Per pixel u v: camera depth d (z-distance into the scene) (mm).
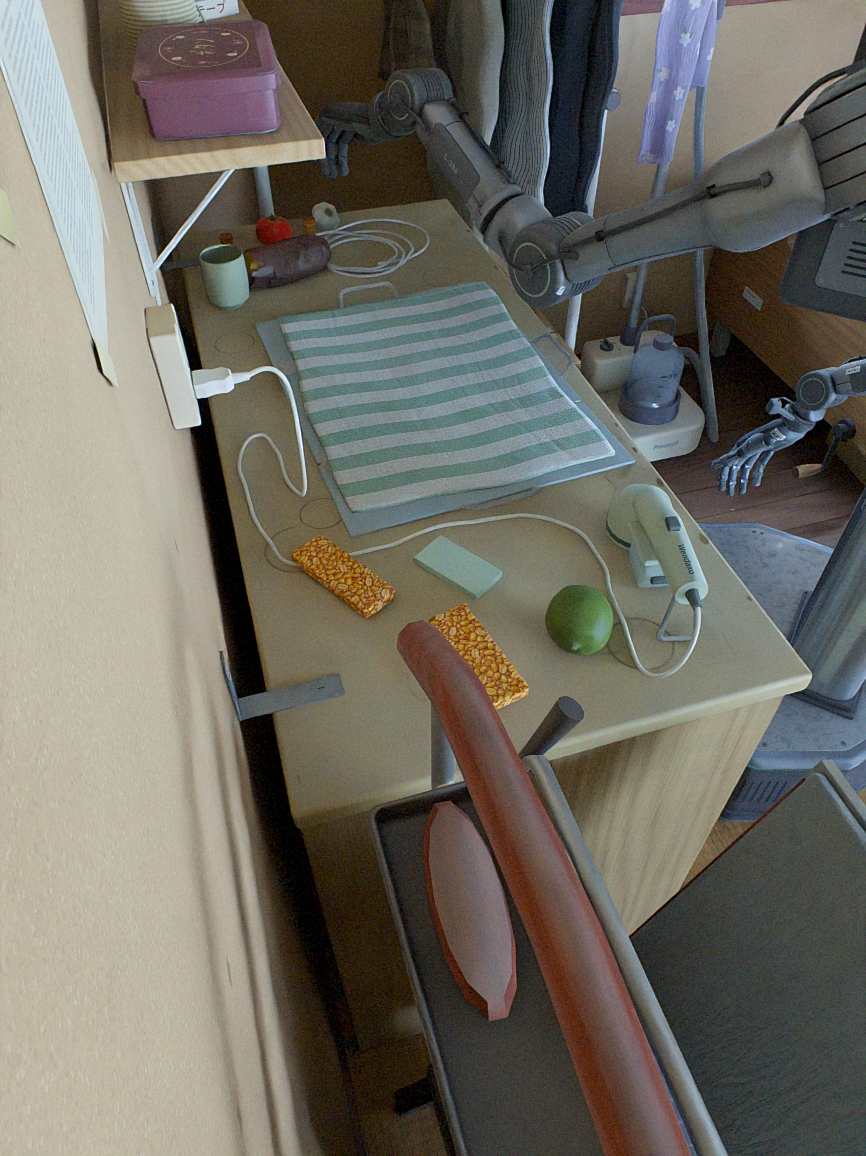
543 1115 380
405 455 987
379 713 745
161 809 283
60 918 157
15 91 302
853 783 1428
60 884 161
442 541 883
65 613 212
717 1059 778
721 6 1666
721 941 780
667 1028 471
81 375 319
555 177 1621
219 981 322
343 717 742
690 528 907
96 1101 154
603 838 923
